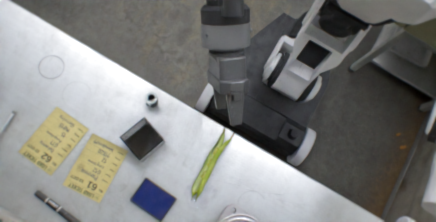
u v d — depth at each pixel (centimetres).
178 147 100.2
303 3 214.5
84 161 96.6
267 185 100.8
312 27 120.8
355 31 110.0
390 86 209.8
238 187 99.8
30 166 95.1
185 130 101.4
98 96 100.6
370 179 197.4
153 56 198.0
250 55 186.0
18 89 98.7
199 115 102.7
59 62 101.4
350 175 196.6
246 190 99.9
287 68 128.0
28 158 95.3
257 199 99.7
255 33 207.3
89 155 97.1
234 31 63.8
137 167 98.0
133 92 101.9
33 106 98.2
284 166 102.4
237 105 67.3
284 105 182.6
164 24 202.4
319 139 198.8
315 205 101.1
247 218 93.0
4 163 94.5
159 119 101.2
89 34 196.5
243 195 99.5
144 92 102.3
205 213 97.5
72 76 101.0
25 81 99.3
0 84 98.4
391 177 198.8
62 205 94.0
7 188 93.4
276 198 100.4
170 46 200.2
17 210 92.6
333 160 197.3
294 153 180.6
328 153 197.7
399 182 195.3
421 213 165.4
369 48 213.3
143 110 101.2
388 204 193.4
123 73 102.7
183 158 99.8
